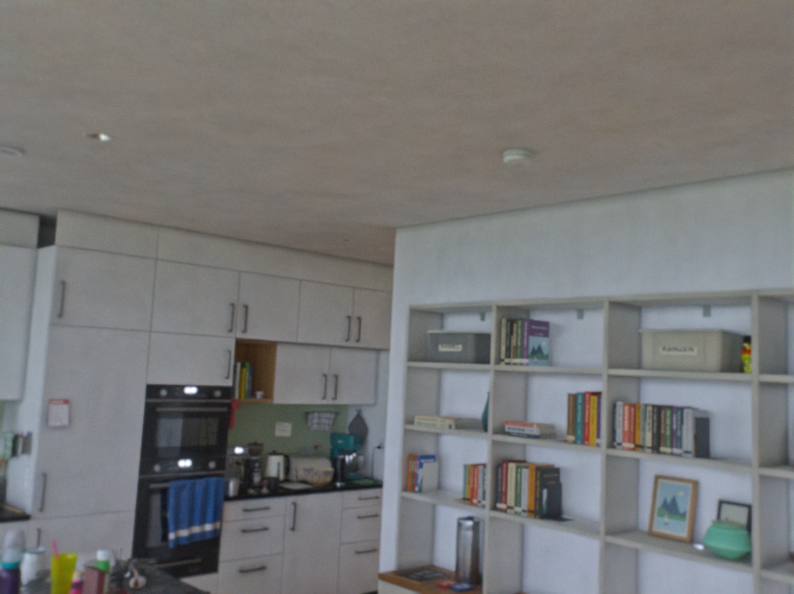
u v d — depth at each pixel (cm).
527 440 346.5
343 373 619.5
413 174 335.9
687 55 203.0
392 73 223.8
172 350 495.4
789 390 293.6
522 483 350.3
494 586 358.3
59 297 450.1
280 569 543.3
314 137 289.3
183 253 503.7
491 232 409.0
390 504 443.3
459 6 181.6
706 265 321.9
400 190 366.6
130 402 475.7
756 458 274.4
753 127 256.3
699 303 315.6
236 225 480.2
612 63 209.9
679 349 302.0
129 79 239.7
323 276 579.4
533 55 207.0
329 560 572.0
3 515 428.7
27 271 467.7
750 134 263.4
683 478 317.9
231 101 254.5
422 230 447.5
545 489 344.7
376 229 470.3
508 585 365.0
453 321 422.2
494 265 405.1
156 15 194.6
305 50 210.8
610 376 322.3
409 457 405.4
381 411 635.3
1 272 458.2
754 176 311.5
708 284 320.4
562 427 364.4
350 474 623.9
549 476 347.1
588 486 351.3
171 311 496.0
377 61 215.8
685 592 314.6
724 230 317.9
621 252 351.3
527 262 389.5
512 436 356.6
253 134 289.4
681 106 239.8
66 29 206.0
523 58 209.2
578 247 368.3
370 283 610.3
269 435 615.1
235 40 206.8
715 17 181.8
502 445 366.4
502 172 325.7
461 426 385.2
